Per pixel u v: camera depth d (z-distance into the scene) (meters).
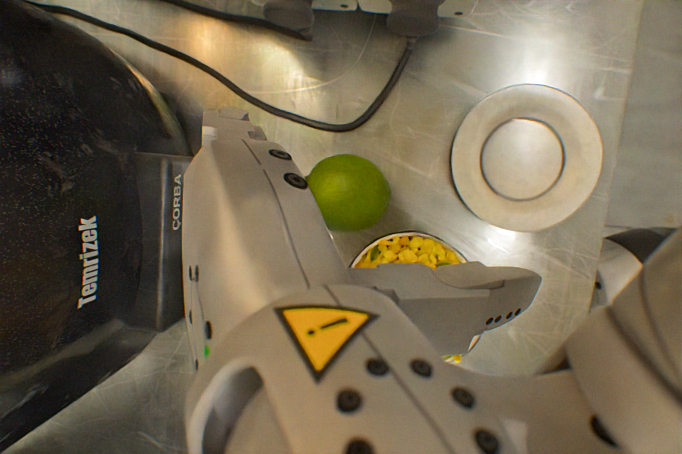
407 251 0.282
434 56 0.322
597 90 0.312
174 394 0.387
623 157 1.000
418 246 0.284
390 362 0.068
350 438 0.055
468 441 0.057
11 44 0.187
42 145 0.179
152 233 0.244
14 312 0.163
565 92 0.300
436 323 0.128
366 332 0.074
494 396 0.075
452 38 0.319
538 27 0.311
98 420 0.401
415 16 0.234
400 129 0.332
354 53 0.329
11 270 0.160
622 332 0.066
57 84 0.202
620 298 0.068
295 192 0.116
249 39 0.337
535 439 0.067
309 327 0.074
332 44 0.330
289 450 0.057
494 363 0.348
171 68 0.347
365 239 0.347
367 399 0.060
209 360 0.078
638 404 0.052
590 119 0.301
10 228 0.159
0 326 0.158
